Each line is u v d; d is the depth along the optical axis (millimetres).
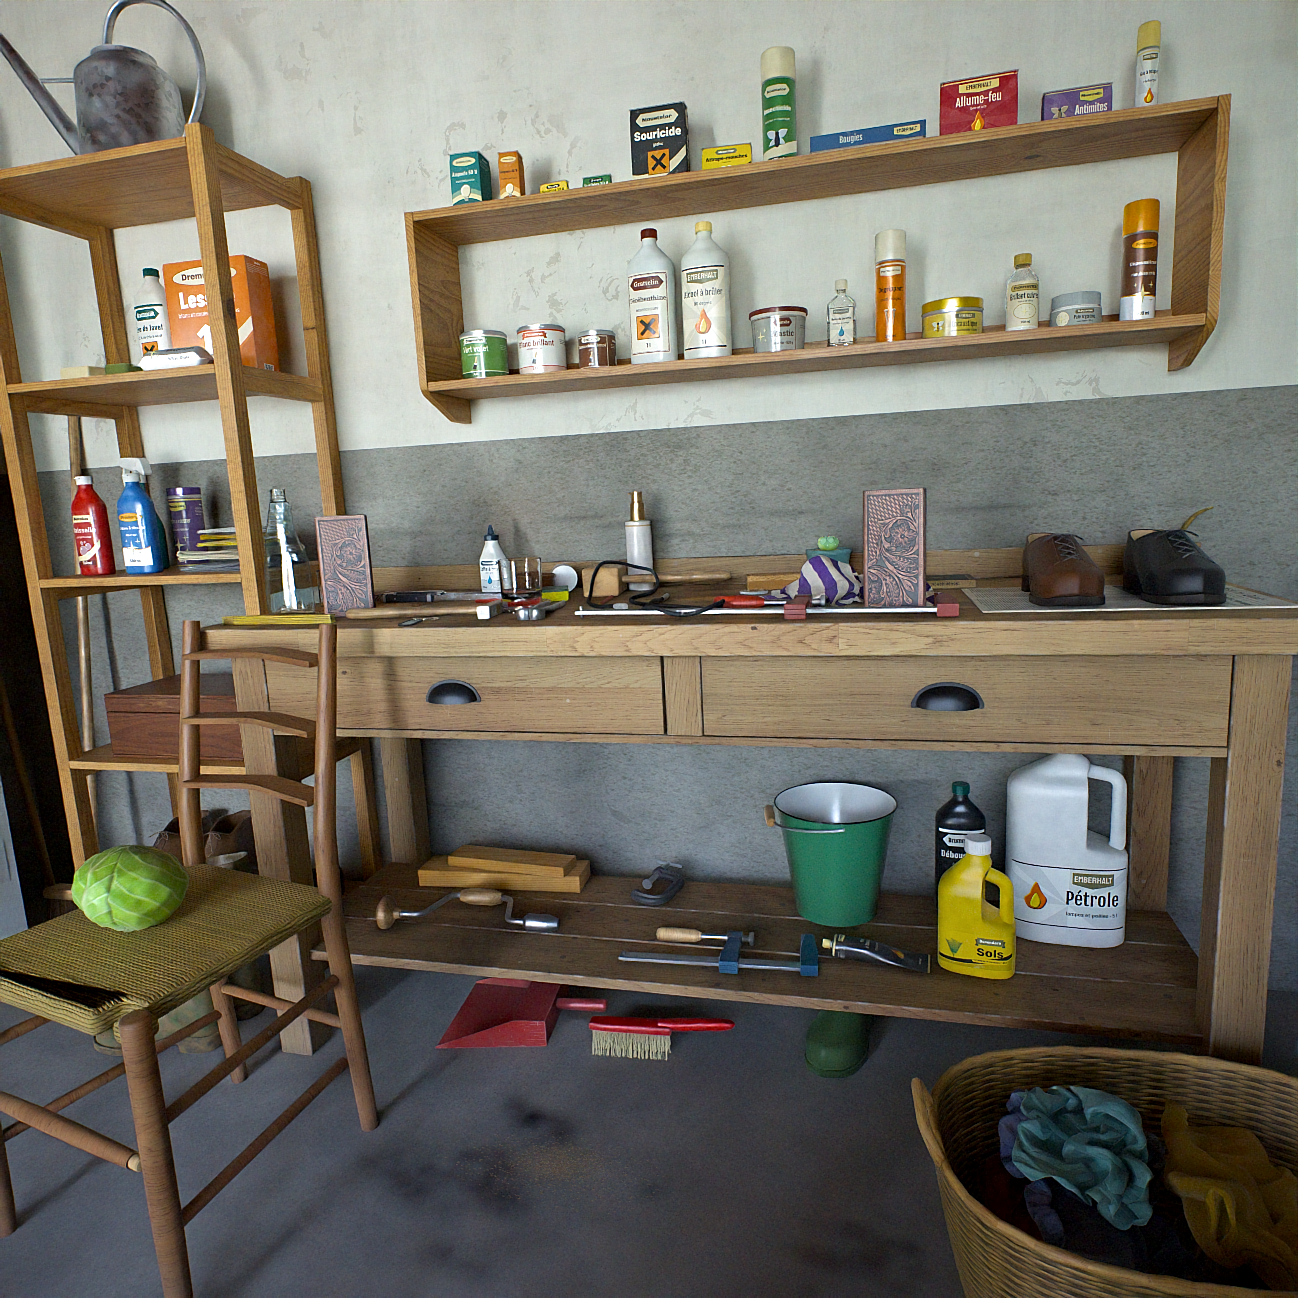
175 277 1942
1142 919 1704
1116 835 1607
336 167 2003
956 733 1330
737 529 1921
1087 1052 1224
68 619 2420
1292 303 1599
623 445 1951
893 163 1588
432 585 2103
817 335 1810
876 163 1584
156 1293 1233
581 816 2137
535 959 1667
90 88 1805
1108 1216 962
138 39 2068
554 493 2010
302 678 1602
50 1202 1408
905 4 1668
